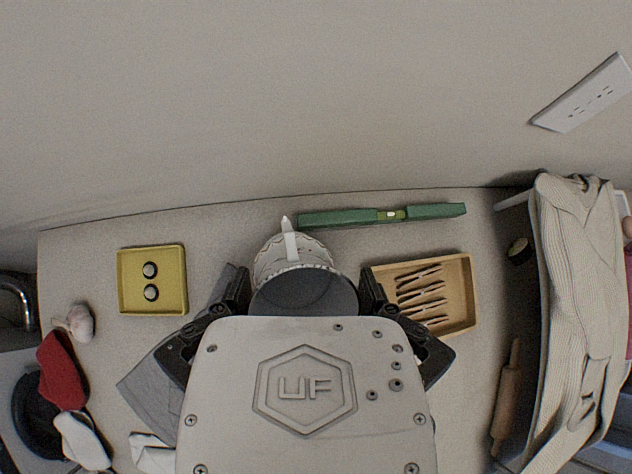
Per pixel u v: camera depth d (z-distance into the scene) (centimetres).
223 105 13.5
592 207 23.7
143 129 13.6
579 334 18.0
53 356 20.5
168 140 15.7
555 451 14.0
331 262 22.6
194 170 21.3
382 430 6.5
